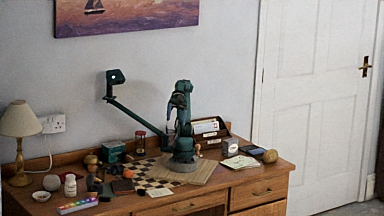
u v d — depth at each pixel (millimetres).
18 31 3440
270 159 3876
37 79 3554
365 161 5187
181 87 3559
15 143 3559
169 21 3911
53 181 3393
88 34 3638
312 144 4839
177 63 4035
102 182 3554
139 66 3891
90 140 3812
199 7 4039
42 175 3587
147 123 3753
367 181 5245
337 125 4950
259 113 4473
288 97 4608
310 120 4777
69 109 3697
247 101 4406
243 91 4369
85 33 3627
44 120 3591
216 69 4209
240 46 4277
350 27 4810
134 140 3958
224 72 4249
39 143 3638
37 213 3197
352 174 5157
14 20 3416
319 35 4649
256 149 4065
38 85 3565
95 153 3824
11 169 3555
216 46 4171
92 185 3408
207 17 4087
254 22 4300
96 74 3745
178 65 4042
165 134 3762
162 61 3972
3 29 3393
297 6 4484
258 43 4337
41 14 3491
